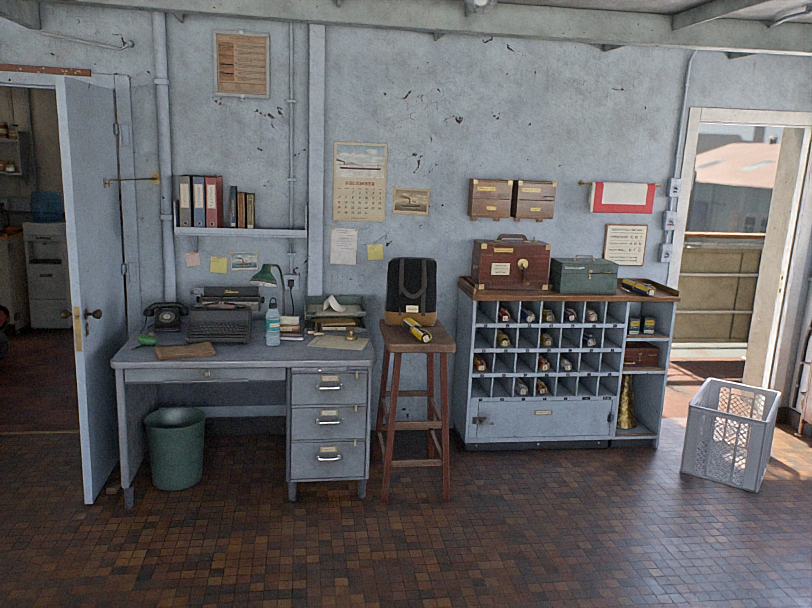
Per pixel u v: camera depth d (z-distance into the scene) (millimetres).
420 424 3345
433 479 3649
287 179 3808
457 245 4066
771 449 4233
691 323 6019
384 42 3748
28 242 5933
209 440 4011
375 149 3864
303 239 3919
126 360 3066
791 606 2754
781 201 4666
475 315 3785
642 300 3899
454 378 4219
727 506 3512
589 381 4104
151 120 3657
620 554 3044
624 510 3421
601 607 2685
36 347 5618
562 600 2714
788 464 4035
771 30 3293
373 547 3011
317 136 3727
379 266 4022
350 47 3727
